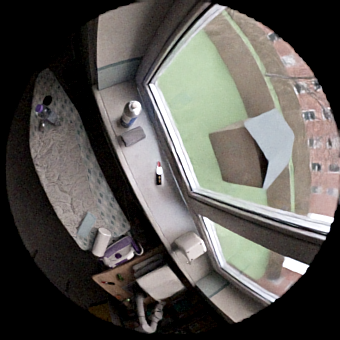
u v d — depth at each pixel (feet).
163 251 3.039
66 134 2.051
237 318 1.285
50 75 1.732
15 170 3.360
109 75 1.459
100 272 2.666
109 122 1.824
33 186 3.815
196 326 3.115
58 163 2.018
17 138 3.331
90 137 4.761
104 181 2.378
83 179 2.219
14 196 3.309
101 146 4.949
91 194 2.280
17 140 3.340
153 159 2.088
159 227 2.184
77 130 2.135
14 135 3.230
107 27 0.640
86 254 4.722
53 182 1.984
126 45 1.009
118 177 5.252
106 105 1.782
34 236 3.687
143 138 1.873
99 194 2.348
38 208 3.898
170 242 2.254
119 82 1.795
